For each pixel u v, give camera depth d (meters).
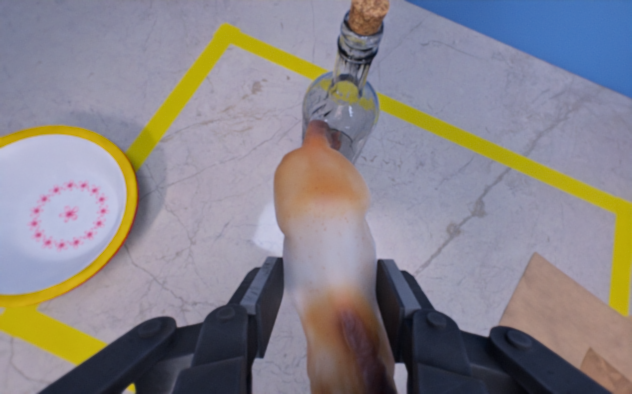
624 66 0.427
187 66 0.393
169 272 0.313
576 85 0.462
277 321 0.310
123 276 0.307
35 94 0.357
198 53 0.401
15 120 0.345
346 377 0.083
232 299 0.084
